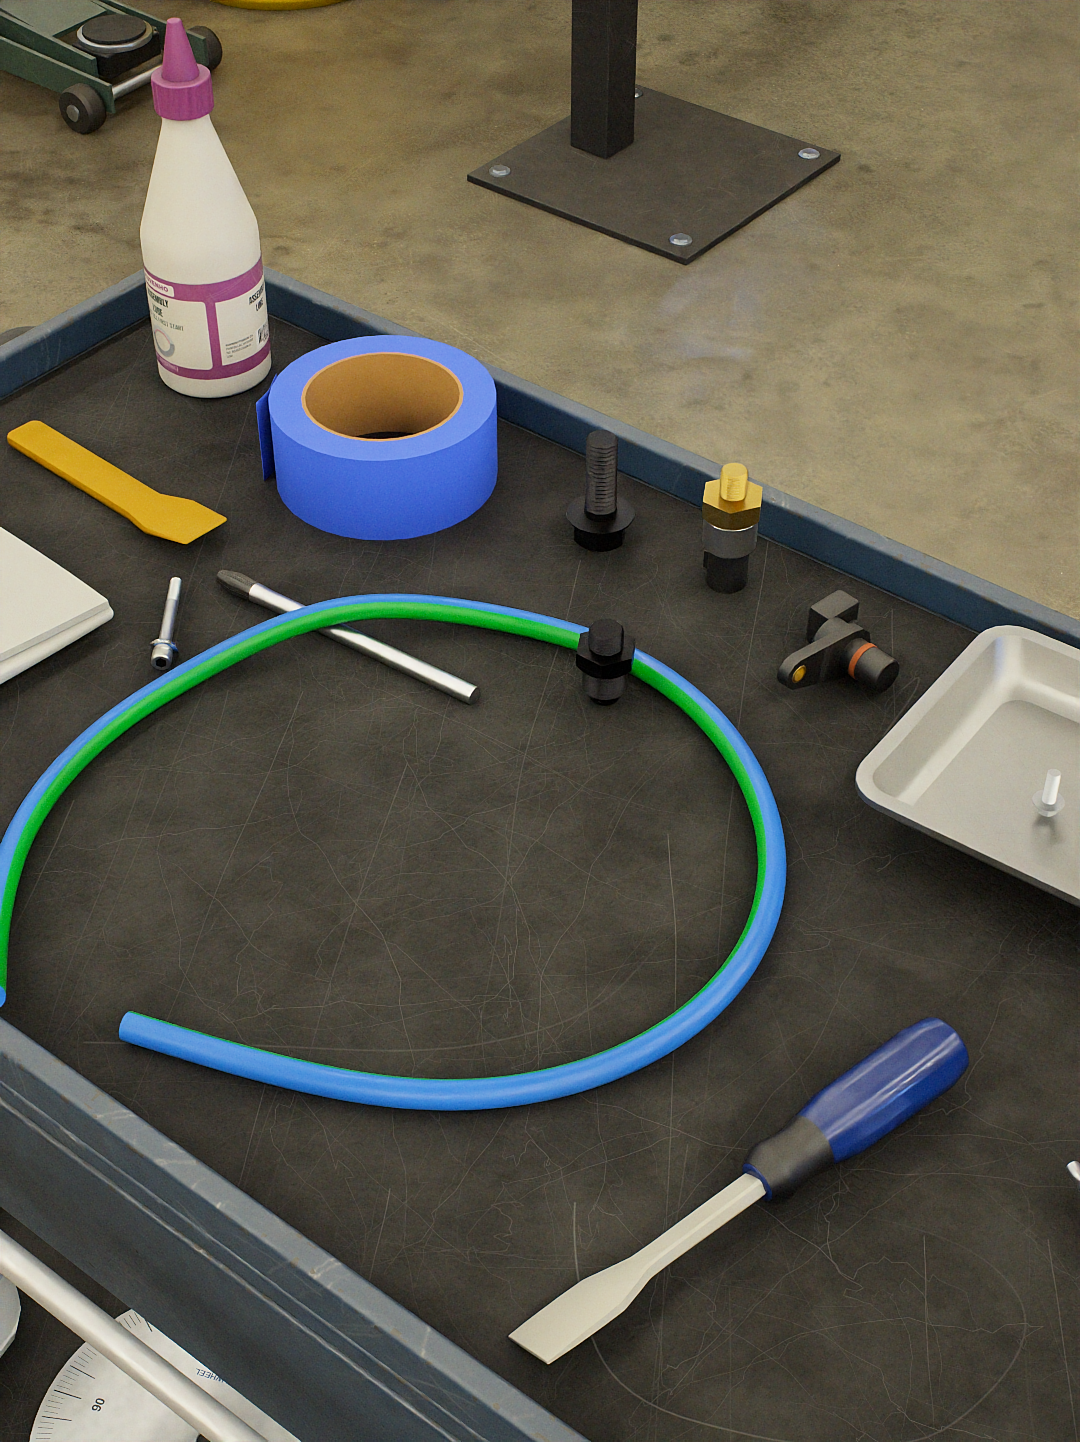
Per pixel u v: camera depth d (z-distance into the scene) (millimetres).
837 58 3475
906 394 2732
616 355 2801
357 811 919
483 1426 694
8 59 3338
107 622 1015
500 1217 763
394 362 1107
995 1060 817
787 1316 733
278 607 1013
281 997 840
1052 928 868
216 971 851
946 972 850
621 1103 801
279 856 899
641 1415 705
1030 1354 722
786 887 885
